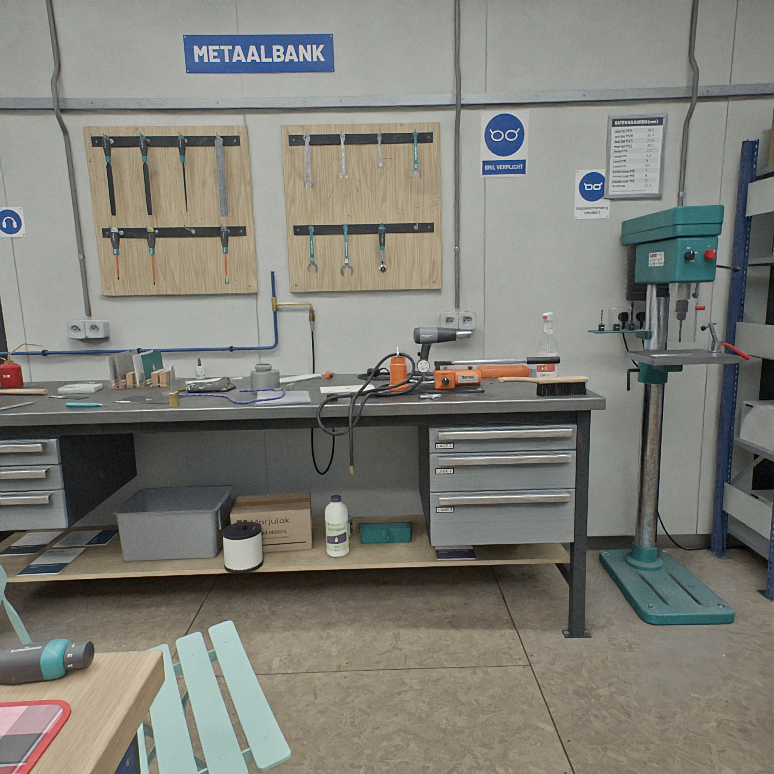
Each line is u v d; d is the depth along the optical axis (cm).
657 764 158.7
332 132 247.1
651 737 167.8
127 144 246.1
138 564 228.3
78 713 59.2
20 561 234.4
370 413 193.2
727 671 195.1
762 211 239.1
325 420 199.2
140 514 225.7
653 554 253.6
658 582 242.4
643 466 249.2
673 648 207.0
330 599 242.7
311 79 245.2
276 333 260.0
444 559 225.2
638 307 258.2
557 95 246.0
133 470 255.4
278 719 177.1
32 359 262.3
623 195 254.1
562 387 199.6
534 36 244.2
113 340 261.6
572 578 210.6
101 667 66.1
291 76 244.9
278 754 104.2
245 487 274.0
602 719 174.5
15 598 252.1
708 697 183.3
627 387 243.9
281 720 176.6
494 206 255.0
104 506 274.3
